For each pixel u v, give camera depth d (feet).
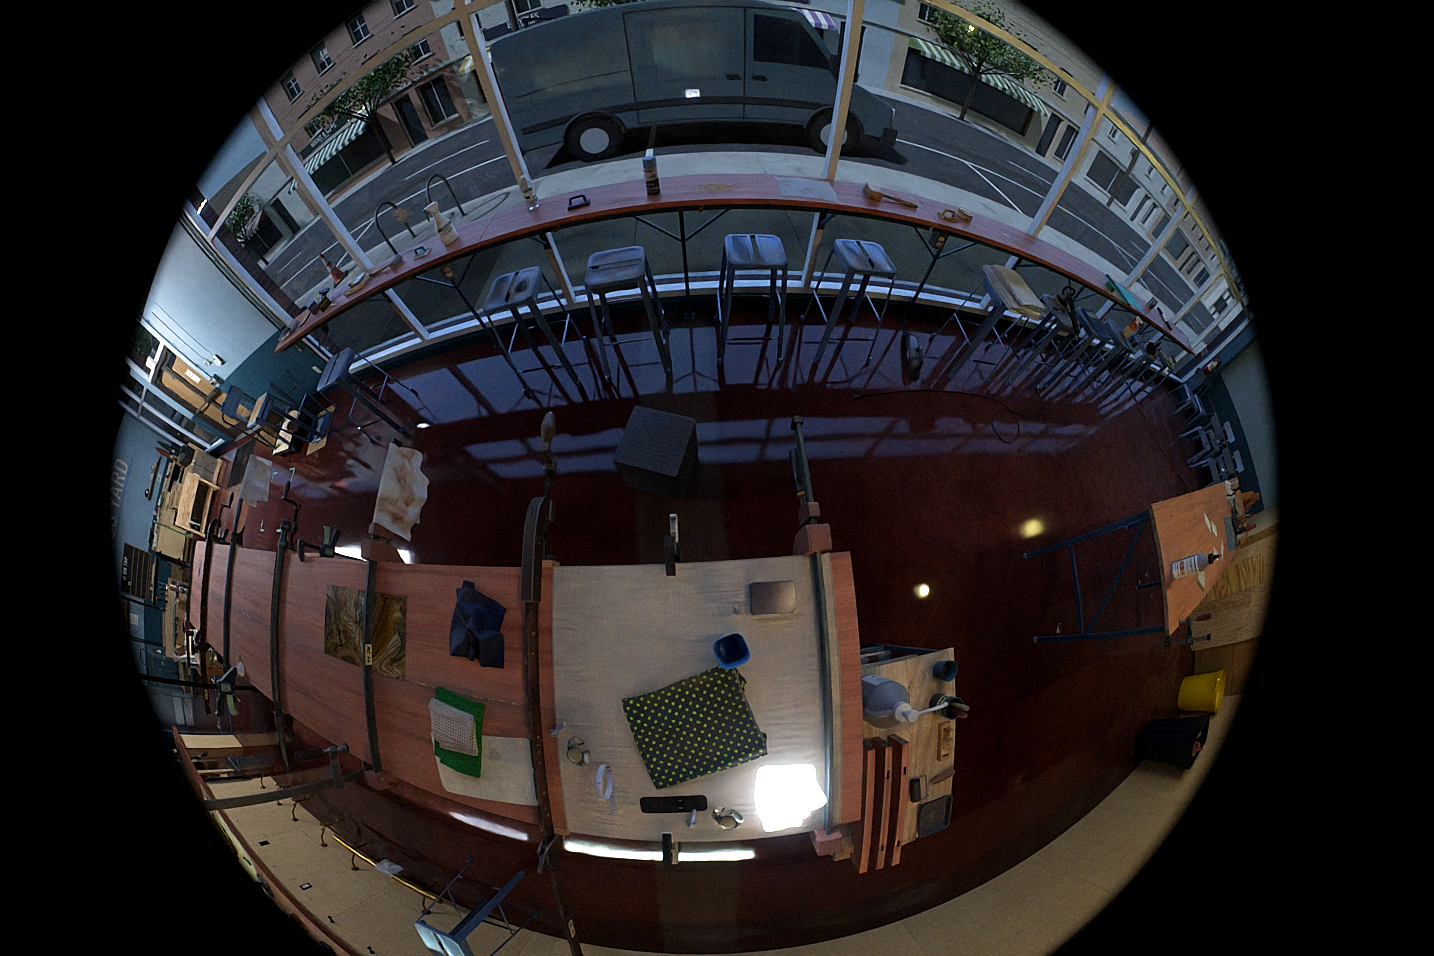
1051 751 4.071
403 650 2.451
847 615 2.457
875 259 5.225
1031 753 4.188
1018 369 6.581
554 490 6.693
